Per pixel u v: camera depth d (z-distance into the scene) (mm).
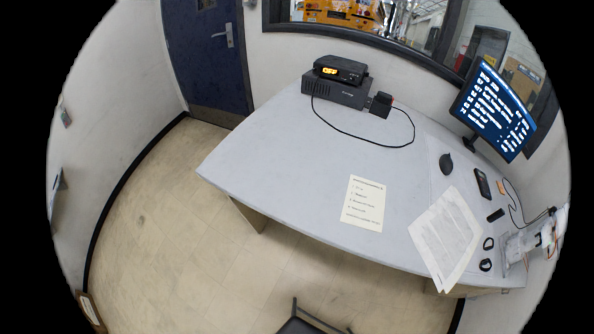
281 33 620
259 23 587
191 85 1173
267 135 462
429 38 3152
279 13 569
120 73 515
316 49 649
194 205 1063
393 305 765
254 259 913
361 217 341
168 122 1458
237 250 931
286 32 609
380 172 416
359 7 2789
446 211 357
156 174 1175
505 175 522
